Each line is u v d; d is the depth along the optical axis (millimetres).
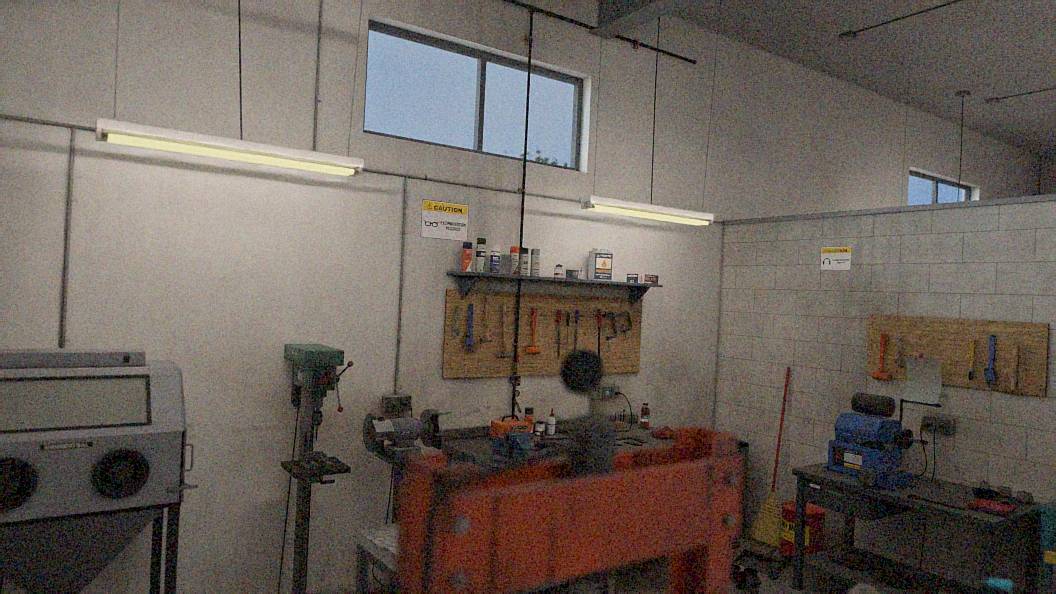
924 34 5914
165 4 3640
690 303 5955
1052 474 4063
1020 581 4174
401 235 4426
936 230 4659
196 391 3767
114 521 2995
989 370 4297
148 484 3009
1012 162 9522
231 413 3871
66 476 2840
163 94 3644
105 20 3490
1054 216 4107
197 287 3758
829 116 7053
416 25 4451
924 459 4663
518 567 1062
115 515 2984
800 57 6591
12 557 2837
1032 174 9907
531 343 4996
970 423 4438
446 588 992
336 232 4186
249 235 3904
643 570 4781
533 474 1220
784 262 5631
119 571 3580
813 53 6472
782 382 5600
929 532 4617
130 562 3607
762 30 5990
